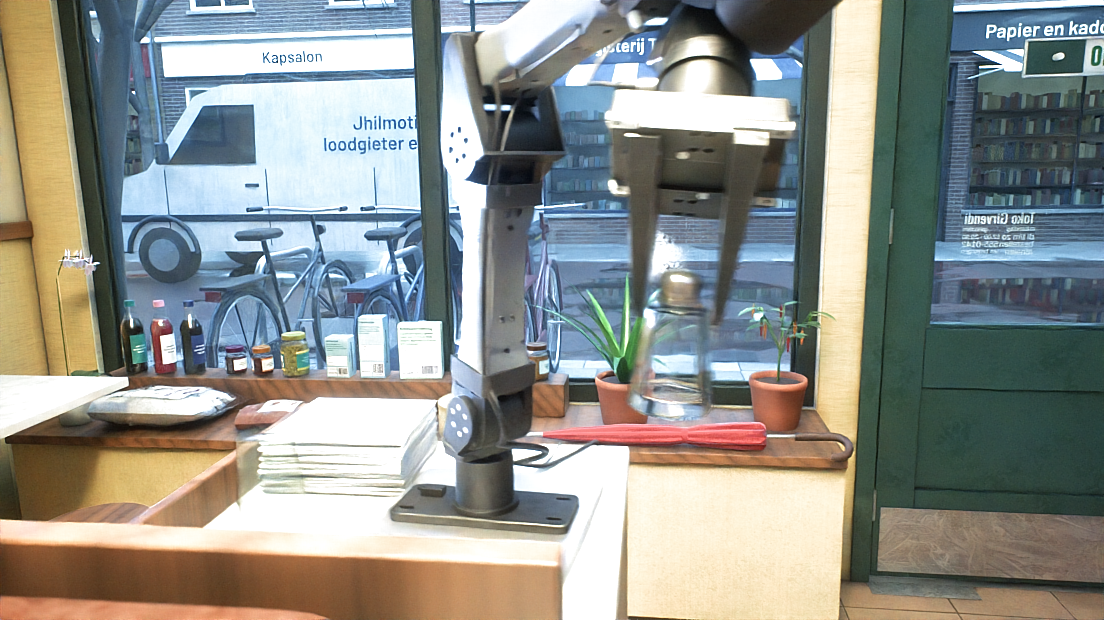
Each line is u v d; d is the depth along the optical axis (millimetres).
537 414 2329
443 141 709
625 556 978
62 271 2579
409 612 295
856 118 2192
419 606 294
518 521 773
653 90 490
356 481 887
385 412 985
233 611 282
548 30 594
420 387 2360
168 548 303
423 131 2373
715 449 2040
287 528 814
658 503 2069
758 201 472
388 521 800
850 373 2322
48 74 2462
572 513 790
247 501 882
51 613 283
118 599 310
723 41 467
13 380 2110
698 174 452
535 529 768
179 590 306
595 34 581
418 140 2393
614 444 2078
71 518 1908
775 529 2042
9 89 2498
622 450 1018
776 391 2129
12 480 2508
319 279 4751
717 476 2036
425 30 2318
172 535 312
